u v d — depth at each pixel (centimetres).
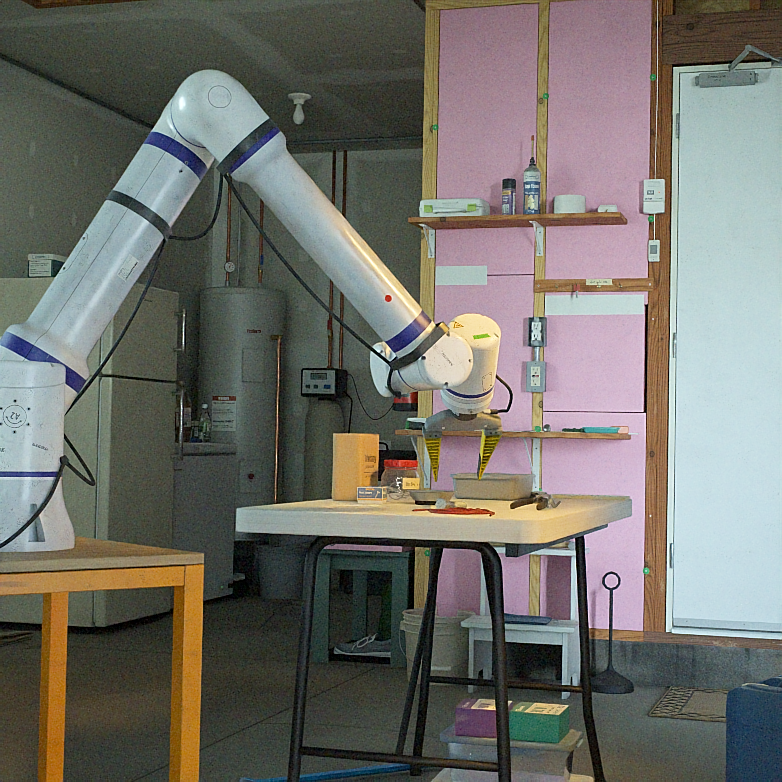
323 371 844.7
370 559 567.4
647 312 543.2
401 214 868.8
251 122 235.7
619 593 533.1
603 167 541.6
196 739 215.8
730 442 523.6
